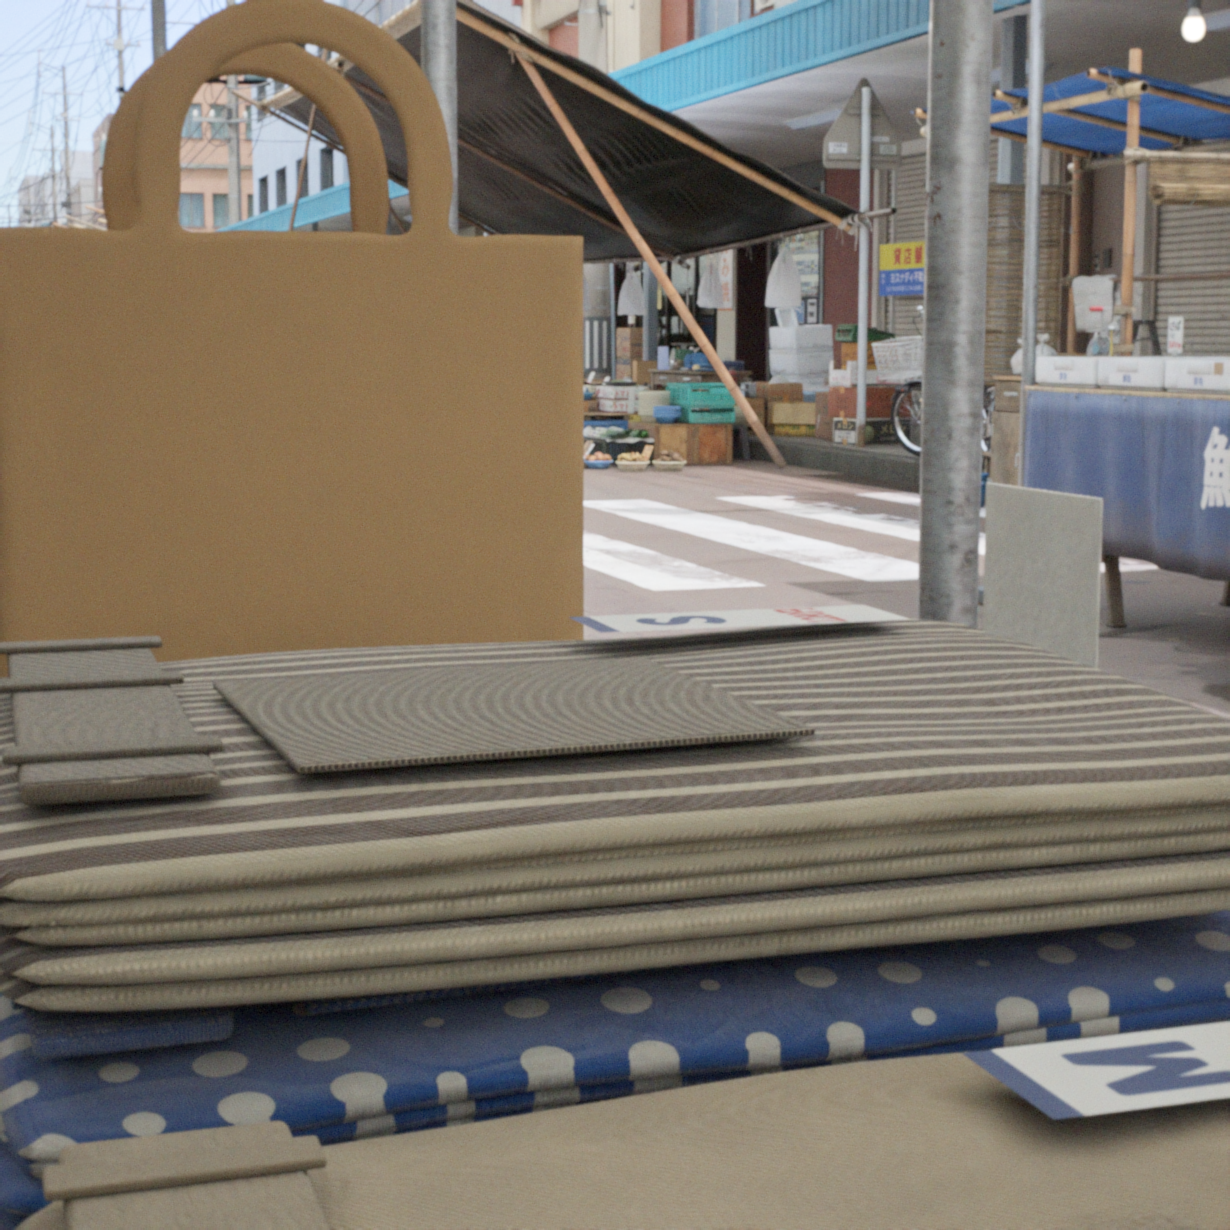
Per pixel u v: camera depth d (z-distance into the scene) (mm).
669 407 14990
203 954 401
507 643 638
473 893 419
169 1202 330
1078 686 552
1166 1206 340
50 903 397
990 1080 400
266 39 875
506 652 616
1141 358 6677
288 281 892
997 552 804
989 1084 397
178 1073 417
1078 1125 374
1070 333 11060
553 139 15482
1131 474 6412
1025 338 7105
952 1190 347
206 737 445
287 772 441
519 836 416
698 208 15568
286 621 911
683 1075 428
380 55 893
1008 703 534
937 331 1605
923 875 454
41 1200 393
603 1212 340
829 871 445
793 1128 375
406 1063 418
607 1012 439
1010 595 796
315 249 894
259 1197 331
